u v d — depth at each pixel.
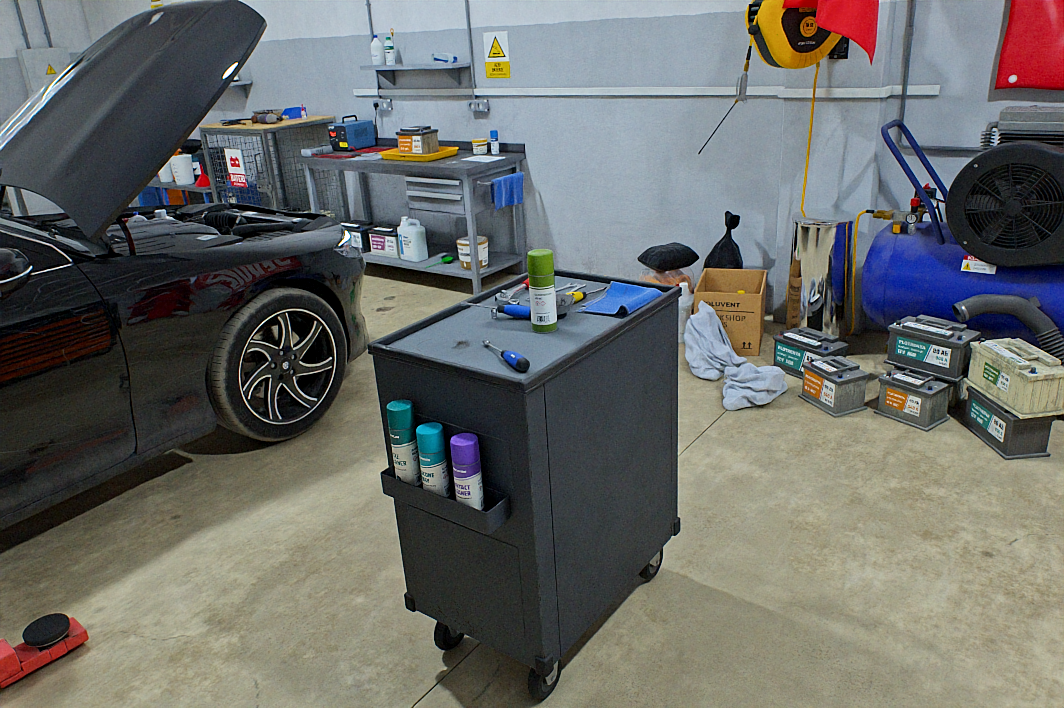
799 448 3.276
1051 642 2.227
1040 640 2.236
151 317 2.985
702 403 3.701
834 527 2.772
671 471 2.414
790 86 4.102
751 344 4.144
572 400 1.884
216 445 3.616
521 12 5.019
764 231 4.566
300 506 3.106
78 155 3.209
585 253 5.343
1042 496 2.864
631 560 2.294
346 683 2.248
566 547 1.982
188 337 3.117
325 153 5.871
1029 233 3.240
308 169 5.848
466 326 2.099
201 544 2.912
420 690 2.208
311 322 3.605
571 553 2.007
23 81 7.601
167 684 2.287
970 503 2.852
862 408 3.537
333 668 2.305
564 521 1.952
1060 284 3.284
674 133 4.688
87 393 2.855
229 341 3.269
